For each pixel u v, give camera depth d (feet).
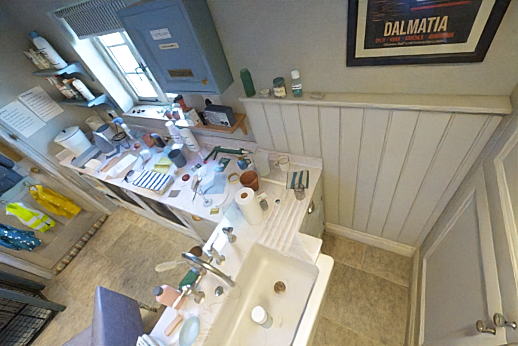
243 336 3.875
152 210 7.406
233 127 4.824
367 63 3.114
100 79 6.885
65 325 7.083
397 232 5.528
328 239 6.864
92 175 6.969
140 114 7.341
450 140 3.288
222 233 4.418
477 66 2.691
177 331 3.445
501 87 2.737
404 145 3.681
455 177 3.701
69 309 7.417
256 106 4.504
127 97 7.680
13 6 6.010
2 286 6.800
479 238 2.867
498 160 2.746
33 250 8.185
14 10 6.127
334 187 5.317
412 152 3.712
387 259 6.103
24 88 7.000
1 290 6.035
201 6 3.492
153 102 7.477
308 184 4.672
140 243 8.521
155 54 4.258
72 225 9.090
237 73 4.352
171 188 5.668
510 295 2.023
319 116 4.006
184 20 3.401
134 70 6.897
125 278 7.678
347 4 2.805
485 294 2.489
